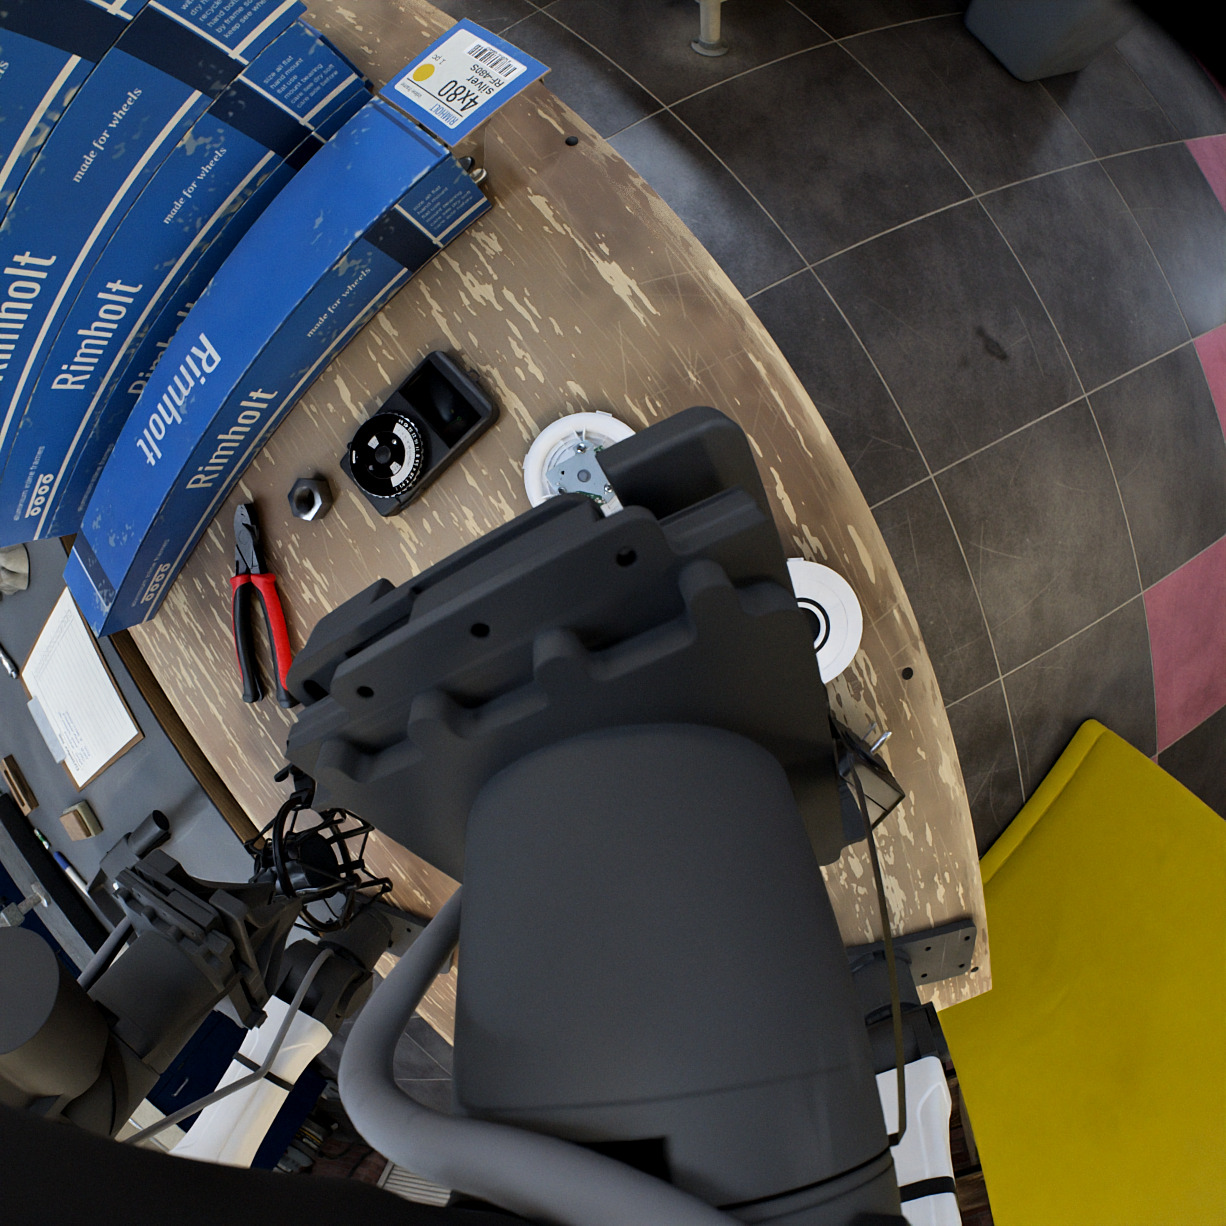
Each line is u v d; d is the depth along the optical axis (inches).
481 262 10.60
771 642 2.30
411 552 14.38
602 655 2.61
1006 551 31.87
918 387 29.62
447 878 18.94
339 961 17.21
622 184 8.86
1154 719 30.23
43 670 22.26
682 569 2.28
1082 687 32.83
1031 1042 25.25
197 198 7.43
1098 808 28.70
